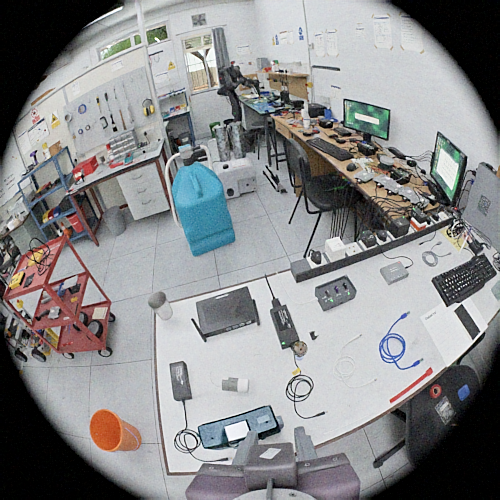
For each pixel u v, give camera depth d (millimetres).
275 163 3320
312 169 2436
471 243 789
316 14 1714
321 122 2085
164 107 4120
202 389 597
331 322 706
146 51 1777
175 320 779
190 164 1933
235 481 102
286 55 2869
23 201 1881
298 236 2167
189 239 2004
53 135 1913
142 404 1197
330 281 770
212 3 2911
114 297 1886
